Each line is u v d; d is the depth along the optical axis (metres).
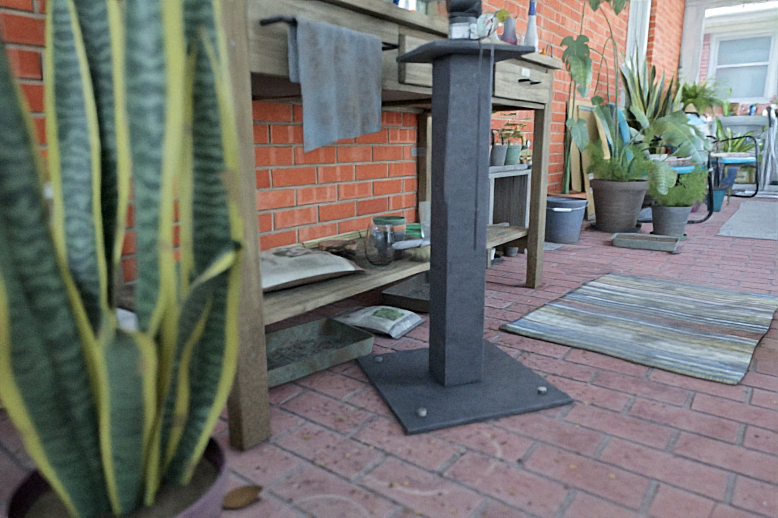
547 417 1.149
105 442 0.527
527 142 3.020
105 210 0.638
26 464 0.988
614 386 1.293
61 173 0.619
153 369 0.494
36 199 0.457
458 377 1.270
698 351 1.488
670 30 6.278
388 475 0.949
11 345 0.454
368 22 1.162
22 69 1.146
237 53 0.900
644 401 1.217
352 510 0.860
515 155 2.712
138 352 0.476
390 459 0.997
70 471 0.528
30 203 0.450
